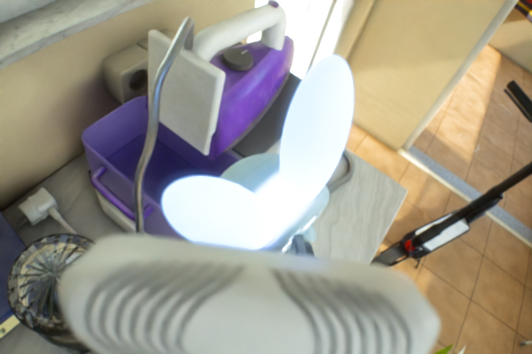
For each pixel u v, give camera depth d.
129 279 0.074
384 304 0.076
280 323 0.072
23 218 0.485
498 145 2.367
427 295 1.532
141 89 0.547
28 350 0.387
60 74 0.443
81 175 0.551
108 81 0.518
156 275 0.075
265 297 0.073
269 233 0.201
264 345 0.073
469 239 1.783
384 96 1.880
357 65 1.861
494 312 1.547
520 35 3.205
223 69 0.424
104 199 0.483
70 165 0.557
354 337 0.073
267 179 0.241
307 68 2.061
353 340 0.073
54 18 0.384
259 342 0.073
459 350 1.399
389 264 1.439
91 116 0.547
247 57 0.434
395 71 1.754
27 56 0.383
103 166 0.402
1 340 0.384
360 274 0.083
